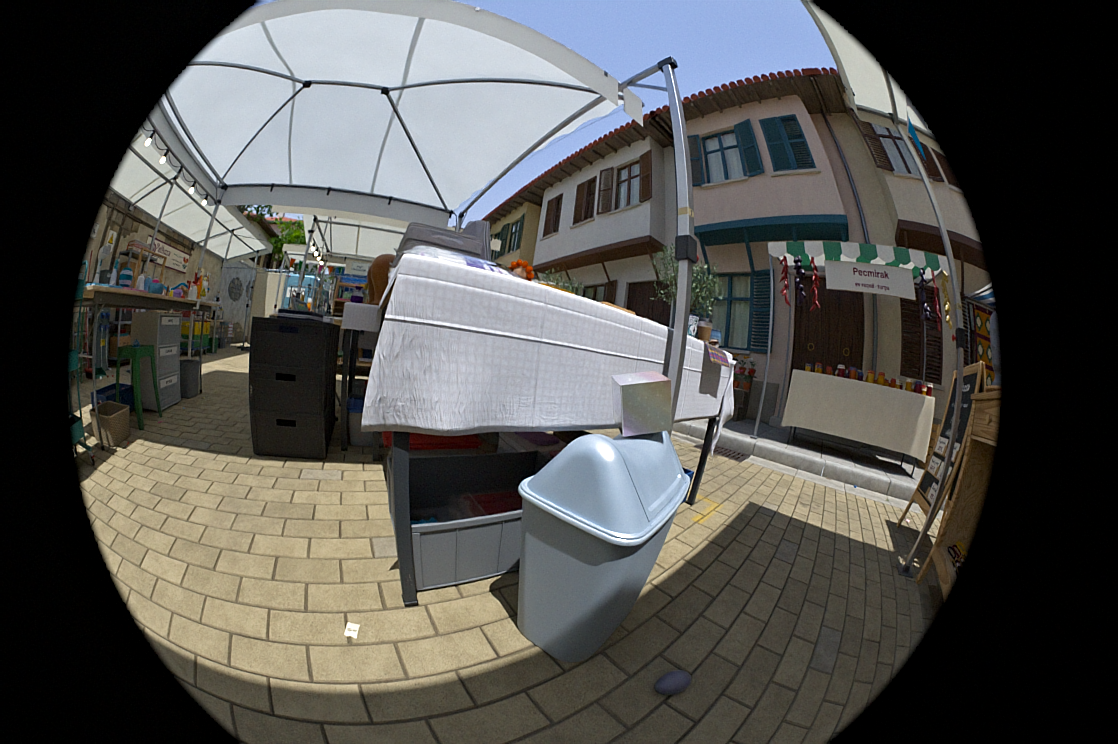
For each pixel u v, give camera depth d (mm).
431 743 167
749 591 569
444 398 476
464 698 291
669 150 4833
